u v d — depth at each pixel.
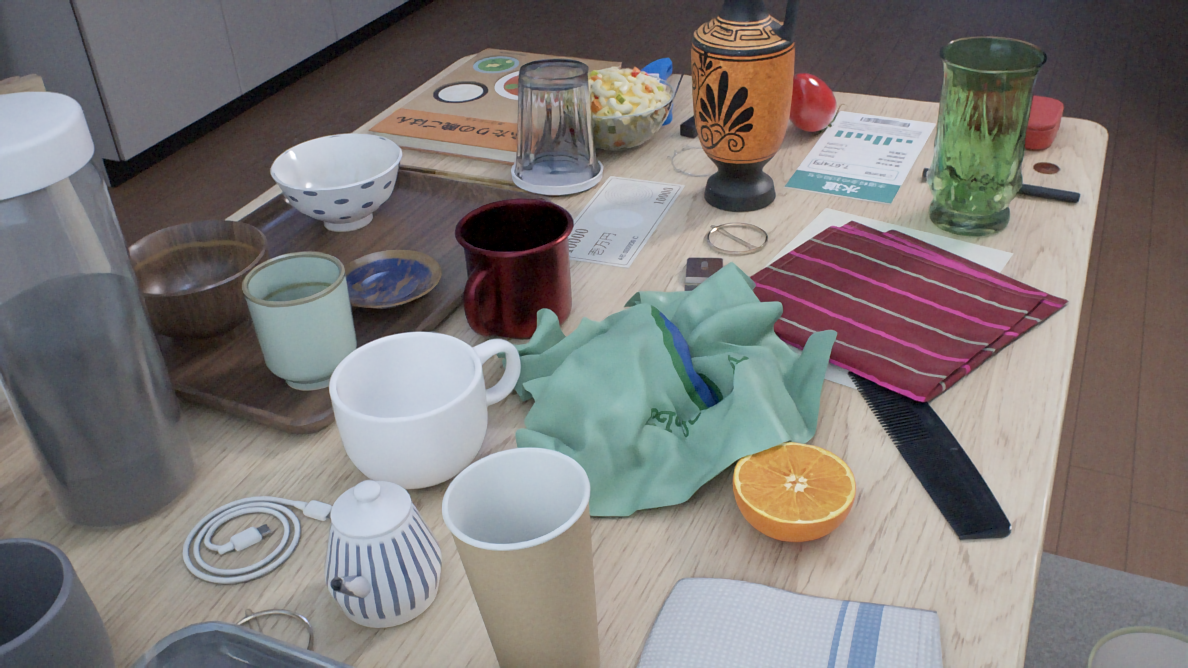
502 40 3.529
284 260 0.799
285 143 2.941
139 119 2.715
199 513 0.704
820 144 1.107
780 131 0.962
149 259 0.873
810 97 1.089
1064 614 0.919
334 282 0.762
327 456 0.744
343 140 1.032
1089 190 0.999
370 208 0.974
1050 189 0.985
